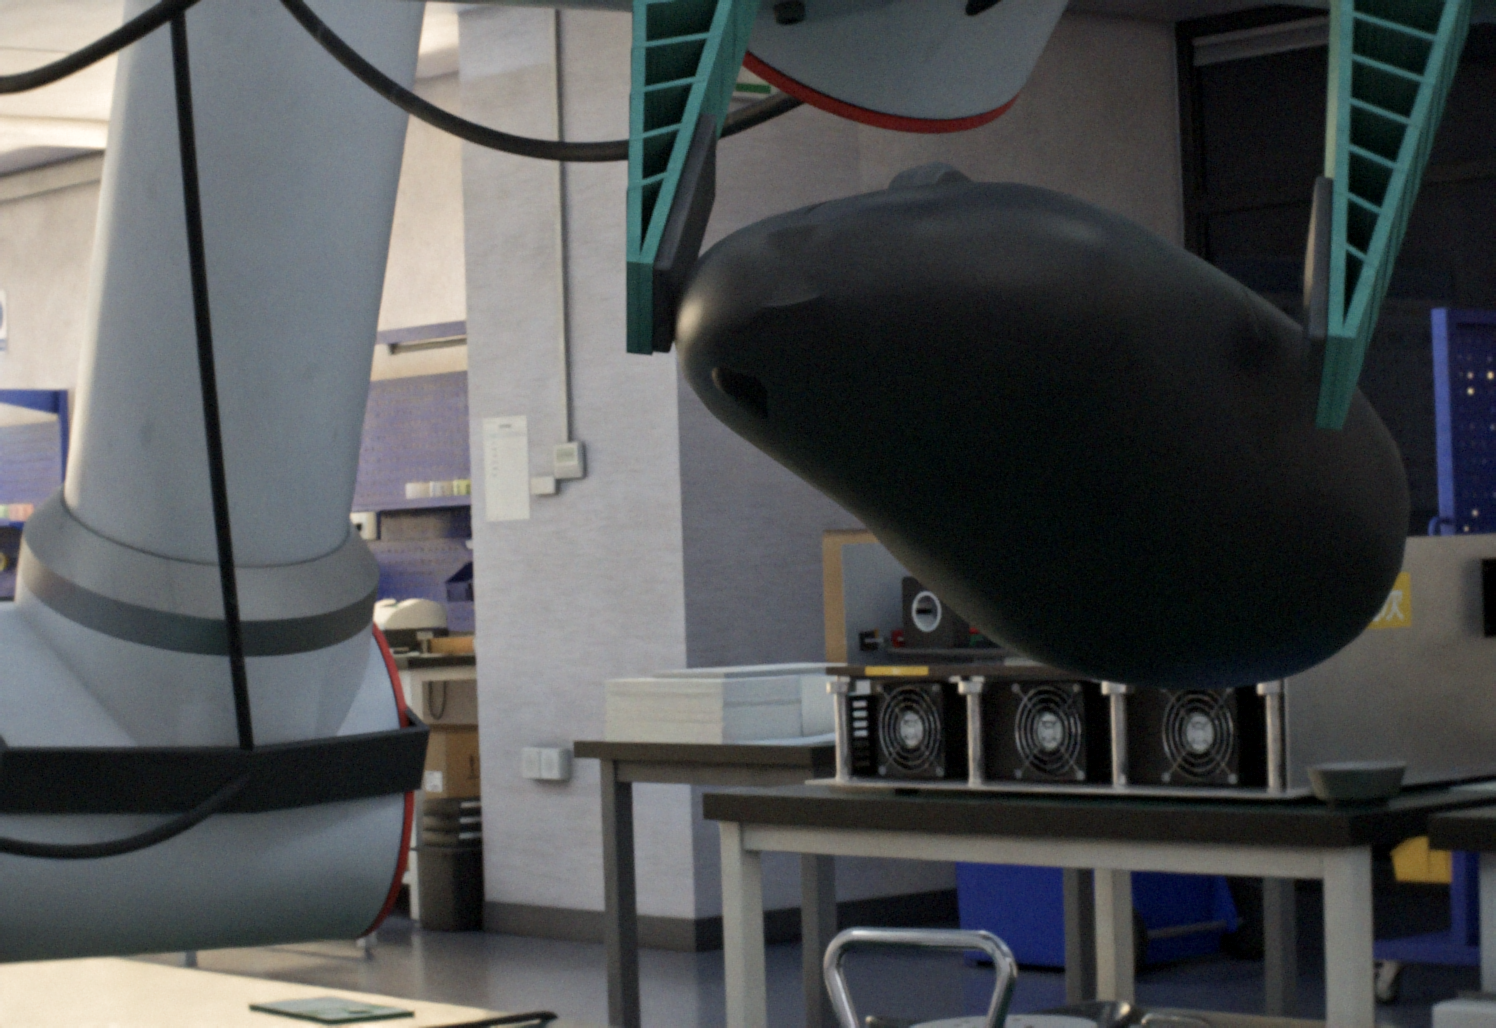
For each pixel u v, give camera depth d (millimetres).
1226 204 10754
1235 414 394
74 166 13339
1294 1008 6195
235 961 9522
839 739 3558
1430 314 11677
